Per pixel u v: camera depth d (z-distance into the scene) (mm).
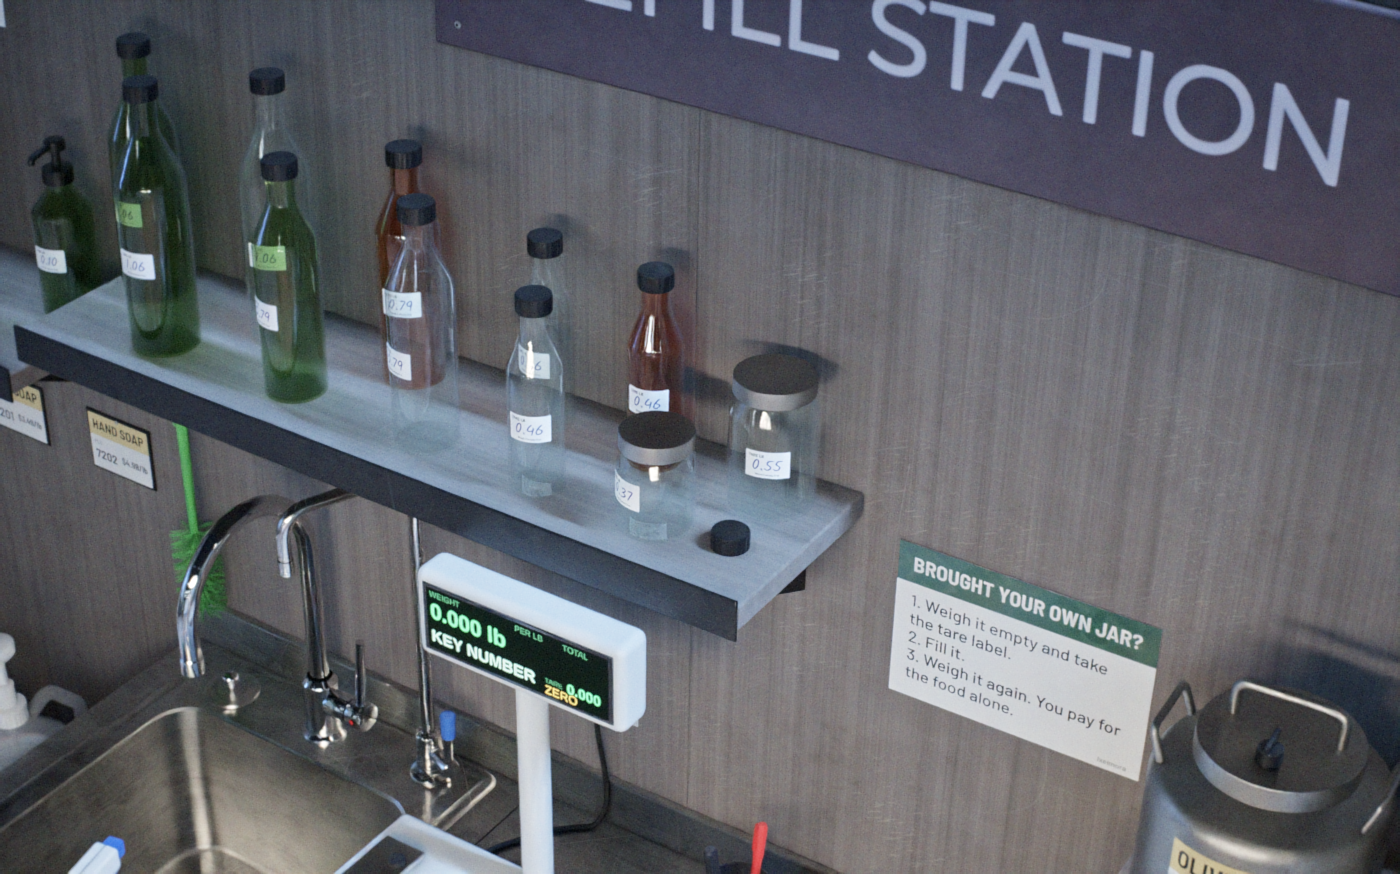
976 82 1767
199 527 2567
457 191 2152
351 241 2263
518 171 2098
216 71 2266
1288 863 1629
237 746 2558
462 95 2096
